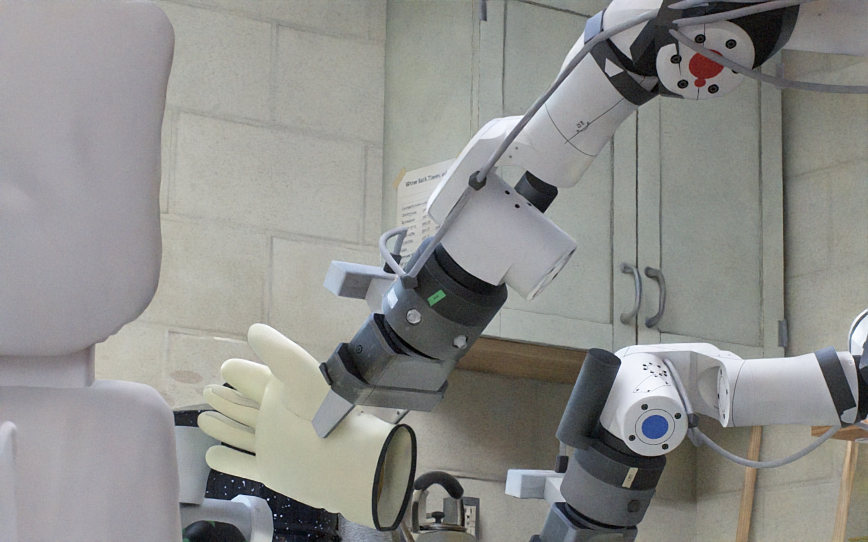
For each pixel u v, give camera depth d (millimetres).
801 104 5103
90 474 1506
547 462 5004
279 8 4817
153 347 4546
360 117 4883
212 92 4702
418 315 2198
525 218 2163
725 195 4980
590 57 2063
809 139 5069
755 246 5003
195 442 2611
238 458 2405
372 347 2232
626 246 4805
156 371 4542
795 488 4971
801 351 5007
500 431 4952
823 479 4912
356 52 4902
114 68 1586
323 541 3899
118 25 1598
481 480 4908
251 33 4772
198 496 2621
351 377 2231
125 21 1602
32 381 1555
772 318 4987
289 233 4752
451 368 2269
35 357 1559
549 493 2598
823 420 2506
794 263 5057
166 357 4561
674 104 4942
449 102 4734
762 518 5040
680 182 4918
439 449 4863
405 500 2303
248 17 4776
